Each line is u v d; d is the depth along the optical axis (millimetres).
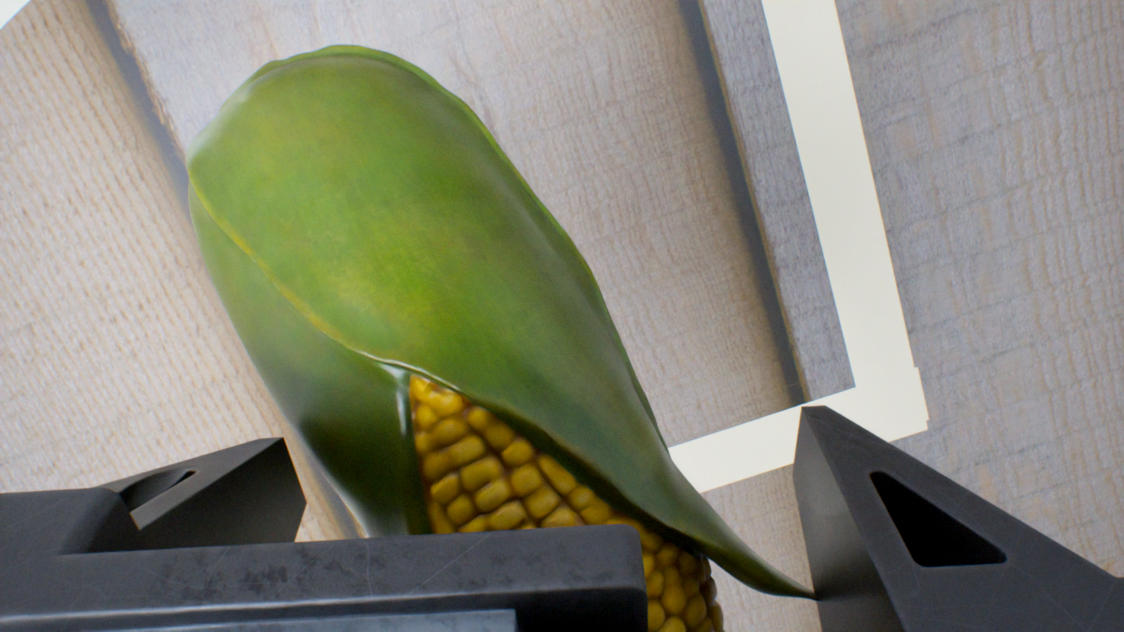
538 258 125
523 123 357
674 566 115
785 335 392
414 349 108
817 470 118
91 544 77
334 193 115
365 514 117
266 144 119
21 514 79
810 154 366
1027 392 407
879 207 375
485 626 67
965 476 420
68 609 68
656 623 111
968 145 369
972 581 93
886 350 397
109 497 81
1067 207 379
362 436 112
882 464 112
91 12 335
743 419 405
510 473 109
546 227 135
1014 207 378
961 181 373
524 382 111
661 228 373
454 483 109
